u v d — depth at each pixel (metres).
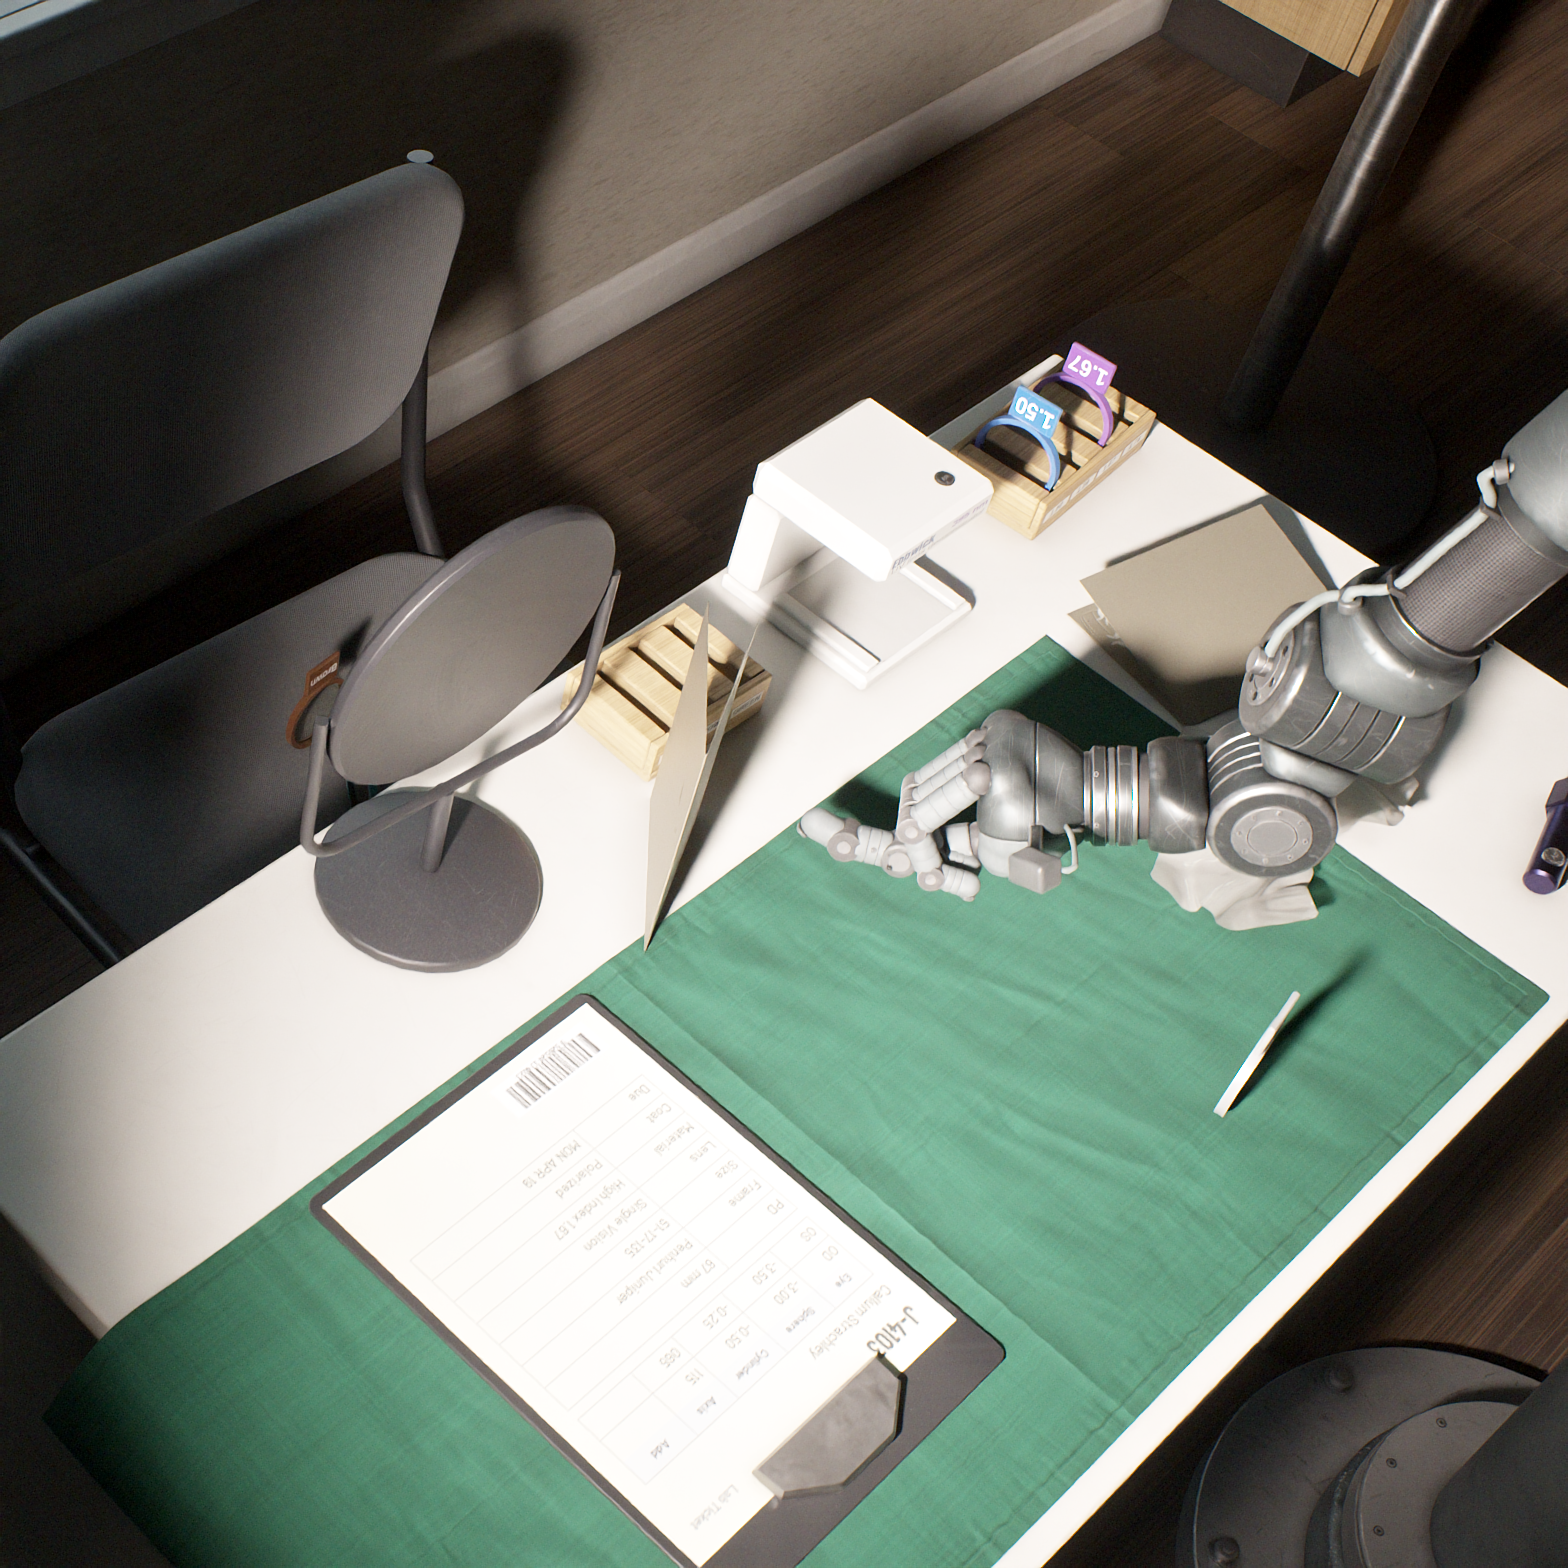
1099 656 1.777
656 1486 1.331
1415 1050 1.575
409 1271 1.400
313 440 2.078
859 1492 1.341
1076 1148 1.503
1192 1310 1.438
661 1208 1.442
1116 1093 1.531
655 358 3.125
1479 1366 2.252
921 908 1.610
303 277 1.888
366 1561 1.294
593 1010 1.528
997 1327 1.418
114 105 2.259
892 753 1.696
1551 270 3.427
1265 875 1.493
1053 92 3.592
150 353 1.831
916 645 1.752
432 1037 1.512
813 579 1.782
